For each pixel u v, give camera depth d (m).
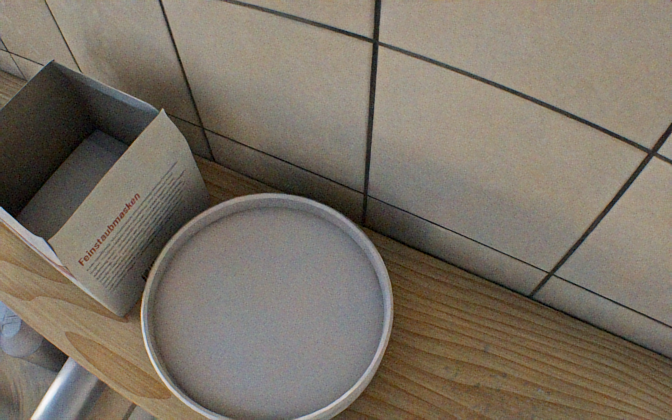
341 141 0.338
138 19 0.326
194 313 0.344
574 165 0.249
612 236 0.277
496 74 0.228
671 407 0.331
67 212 0.391
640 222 0.255
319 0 0.242
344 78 0.284
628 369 0.350
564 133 0.235
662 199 0.232
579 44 0.190
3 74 0.538
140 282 0.380
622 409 0.334
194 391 0.316
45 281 0.397
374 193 0.373
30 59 0.475
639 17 0.164
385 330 0.324
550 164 0.258
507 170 0.281
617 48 0.181
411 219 0.379
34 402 0.878
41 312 0.382
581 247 0.302
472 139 0.274
